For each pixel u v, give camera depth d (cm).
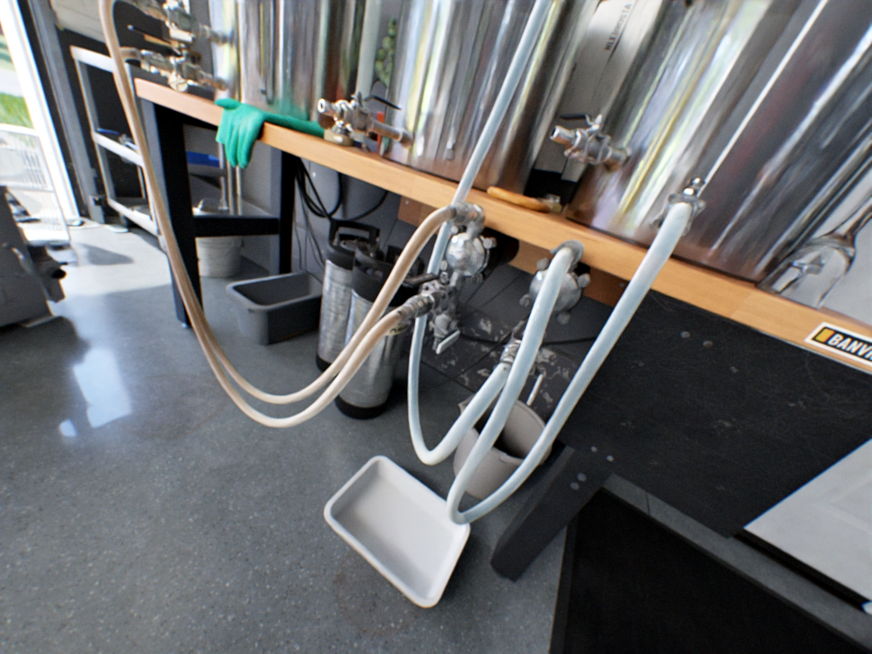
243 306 125.8
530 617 76.9
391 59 98.4
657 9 54.0
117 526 70.1
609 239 49.3
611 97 95.3
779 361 40.3
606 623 79.8
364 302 92.2
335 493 90.0
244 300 124.9
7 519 66.0
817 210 45.0
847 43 36.9
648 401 49.6
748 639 86.1
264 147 178.1
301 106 90.6
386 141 77.3
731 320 41.3
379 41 126.9
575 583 86.3
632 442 52.9
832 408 39.2
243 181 196.7
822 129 40.3
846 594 107.1
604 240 45.9
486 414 107.9
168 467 83.6
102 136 177.2
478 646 69.4
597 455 56.8
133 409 95.1
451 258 54.2
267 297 149.6
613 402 52.4
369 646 64.6
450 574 80.2
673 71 47.7
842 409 38.8
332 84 92.4
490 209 52.6
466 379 150.5
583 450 57.9
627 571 93.3
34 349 103.6
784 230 46.2
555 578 86.5
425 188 57.2
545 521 68.1
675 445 49.7
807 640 90.3
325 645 63.0
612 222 56.1
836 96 38.7
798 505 106.2
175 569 66.6
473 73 59.3
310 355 140.5
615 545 99.7
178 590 63.9
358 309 94.5
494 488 92.3
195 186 212.8
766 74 40.5
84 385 97.4
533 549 72.5
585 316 121.0
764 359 40.9
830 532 104.2
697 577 98.0
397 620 69.4
